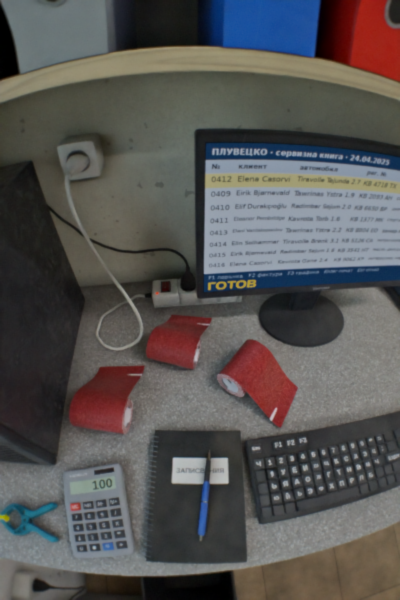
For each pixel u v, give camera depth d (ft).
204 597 2.423
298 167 1.166
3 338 1.074
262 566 3.083
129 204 1.850
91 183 1.697
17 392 1.133
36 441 1.224
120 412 1.449
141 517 1.269
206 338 2.015
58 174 1.613
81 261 2.161
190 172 1.729
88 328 2.054
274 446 1.452
